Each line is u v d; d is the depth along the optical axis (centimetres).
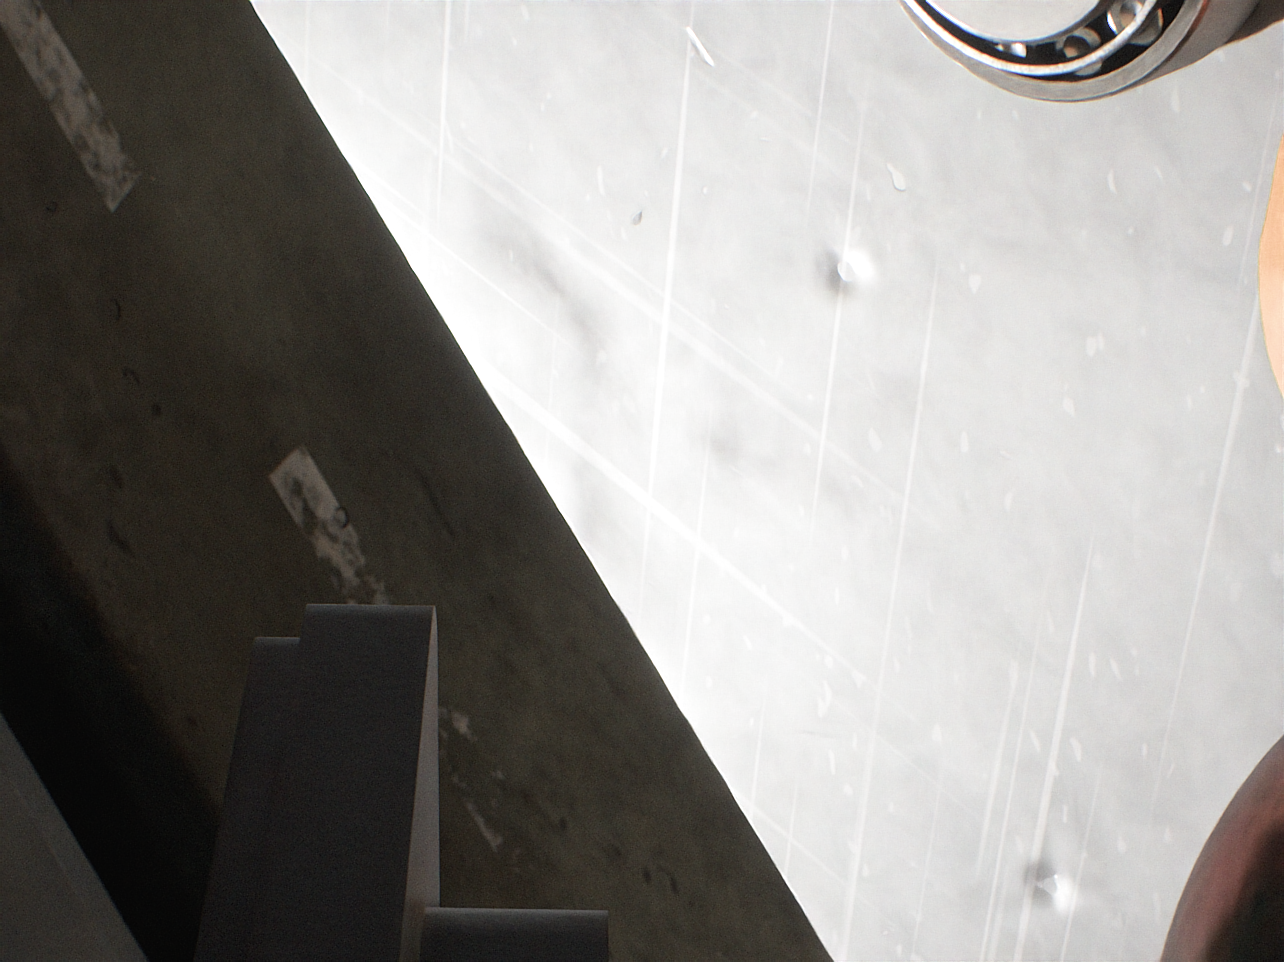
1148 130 30.2
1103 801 34.6
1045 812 35.3
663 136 34.8
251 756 11.5
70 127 194.3
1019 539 33.8
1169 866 34.4
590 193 36.0
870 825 37.5
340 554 193.8
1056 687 34.4
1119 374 31.8
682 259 35.4
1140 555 32.7
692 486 37.0
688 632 38.2
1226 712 32.8
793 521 36.1
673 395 36.5
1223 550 31.9
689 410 36.5
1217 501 31.7
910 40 31.7
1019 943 36.6
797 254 34.2
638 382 36.9
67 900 199.2
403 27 36.9
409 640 12.0
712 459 36.6
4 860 202.9
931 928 37.5
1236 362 30.7
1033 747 35.0
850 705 36.8
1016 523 33.7
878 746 36.8
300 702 11.6
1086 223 31.2
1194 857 34.1
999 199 31.9
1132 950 35.3
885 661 36.1
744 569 37.0
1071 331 32.0
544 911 12.1
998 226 32.1
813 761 37.7
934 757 36.2
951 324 33.1
